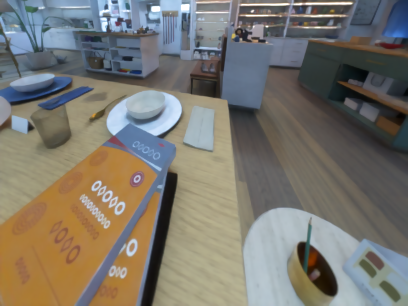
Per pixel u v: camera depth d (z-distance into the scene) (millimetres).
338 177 947
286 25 3275
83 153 333
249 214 750
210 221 222
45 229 158
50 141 365
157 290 163
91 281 126
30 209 174
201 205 241
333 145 1207
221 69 1621
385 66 1226
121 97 580
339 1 3096
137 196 189
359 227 710
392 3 2817
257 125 1433
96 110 500
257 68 1485
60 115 469
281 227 415
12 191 255
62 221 164
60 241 149
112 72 2773
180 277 172
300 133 1337
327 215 753
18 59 3775
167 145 269
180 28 3857
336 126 1444
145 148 263
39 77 675
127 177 212
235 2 3681
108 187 199
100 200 184
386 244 655
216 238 204
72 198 186
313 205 794
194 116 474
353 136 1314
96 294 133
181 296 160
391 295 278
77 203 181
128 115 469
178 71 3074
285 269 343
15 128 400
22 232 155
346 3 2956
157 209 197
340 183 911
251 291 314
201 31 3861
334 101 1766
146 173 218
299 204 797
